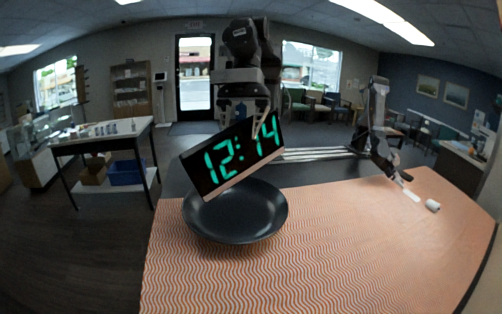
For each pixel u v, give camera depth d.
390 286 0.290
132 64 3.344
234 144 0.365
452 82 2.416
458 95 2.333
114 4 1.676
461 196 0.563
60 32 1.732
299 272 0.359
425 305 0.211
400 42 2.827
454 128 2.621
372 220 0.498
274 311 0.278
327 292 0.308
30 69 2.218
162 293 0.289
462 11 0.586
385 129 3.103
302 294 0.310
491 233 0.291
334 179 0.718
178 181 0.658
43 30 1.236
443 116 2.893
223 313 0.271
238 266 0.372
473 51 1.146
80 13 1.459
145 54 3.343
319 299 0.296
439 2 0.760
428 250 0.352
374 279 0.317
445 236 0.379
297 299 0.300
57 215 1.232
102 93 3.411
